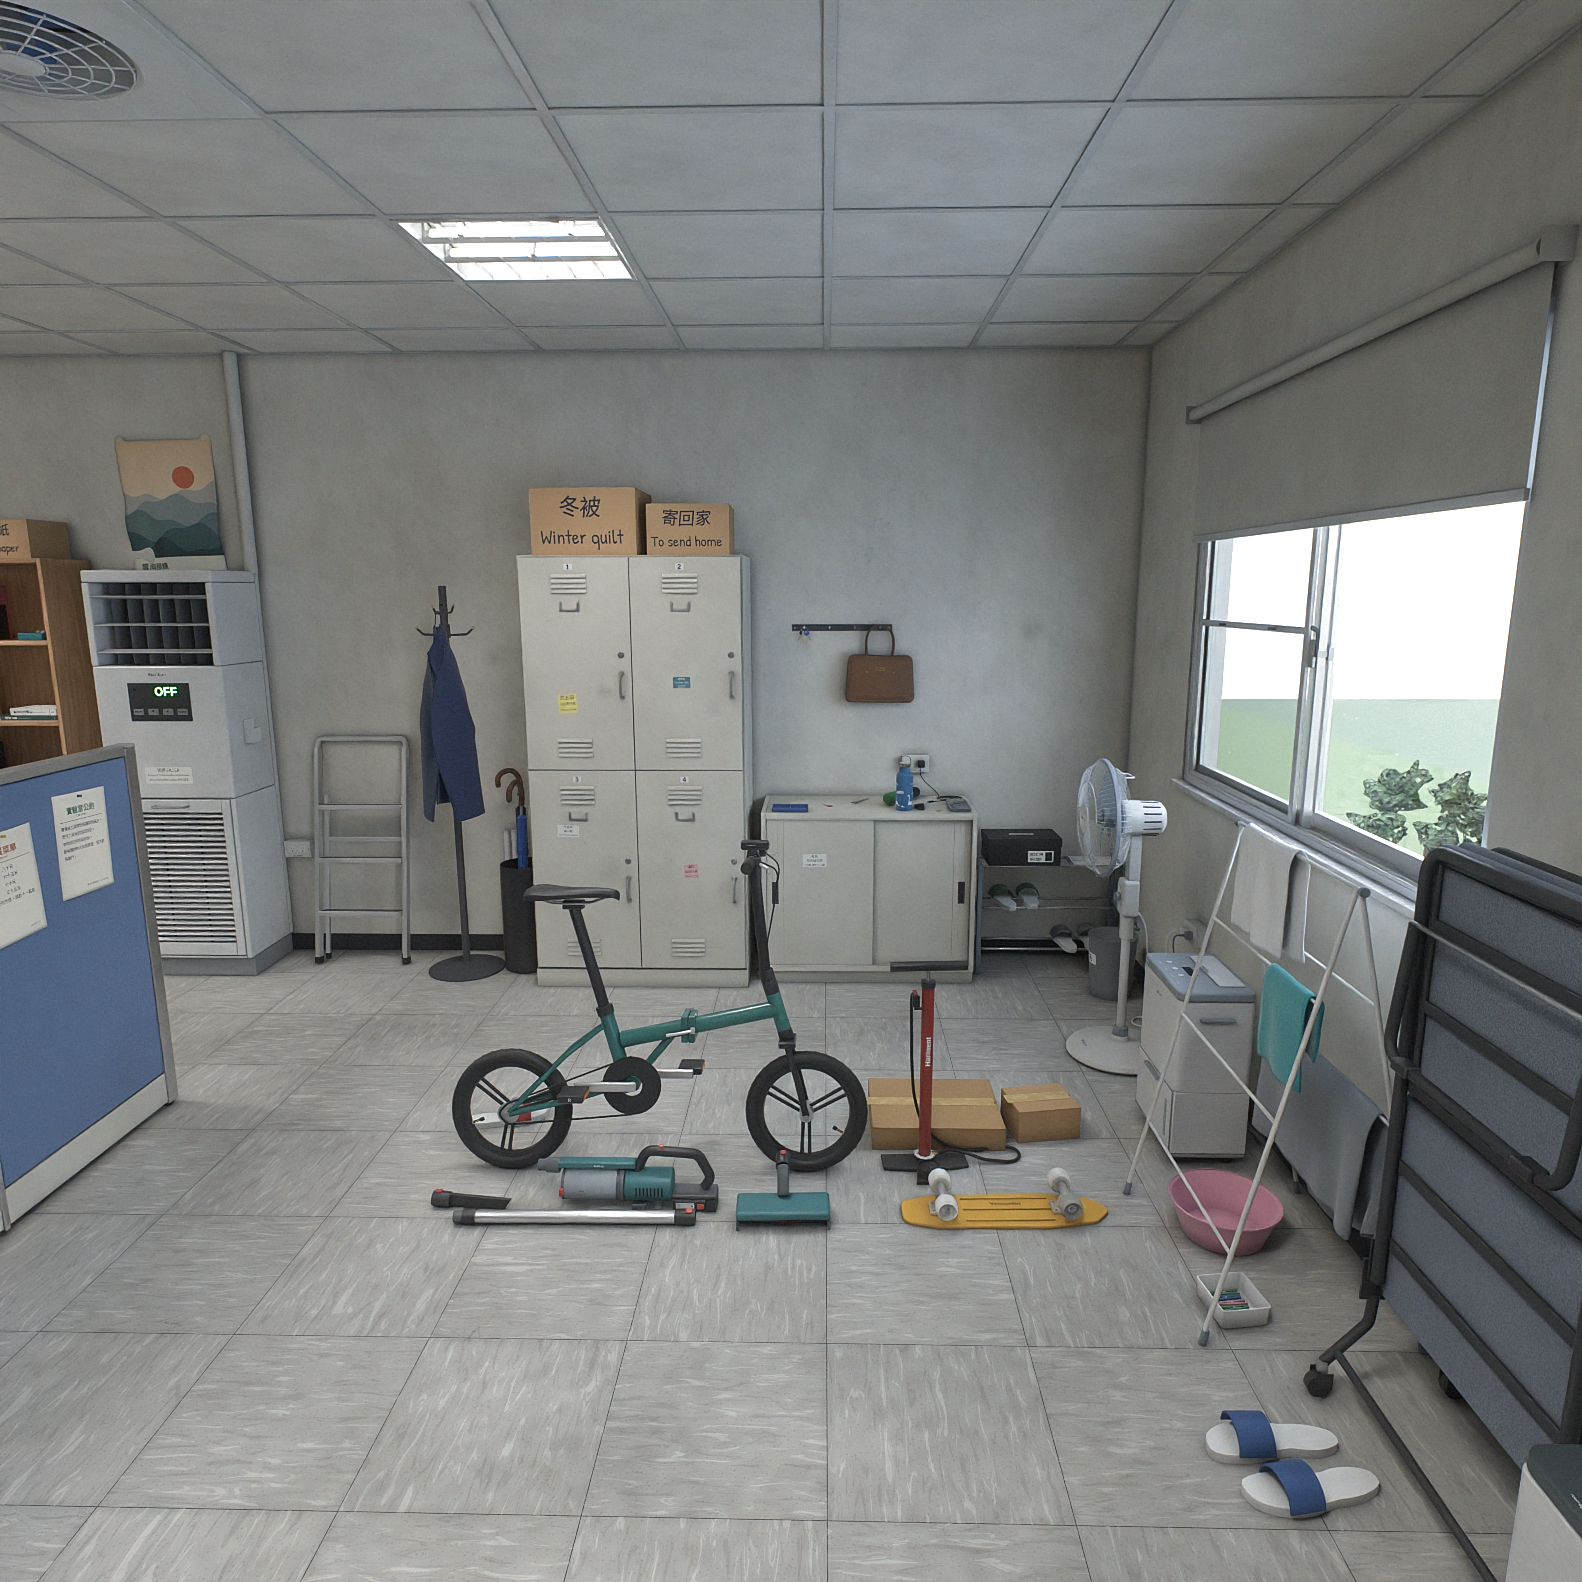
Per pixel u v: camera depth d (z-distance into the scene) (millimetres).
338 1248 2656
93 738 4579
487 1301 2457
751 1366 2248
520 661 4596
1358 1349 2294
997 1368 2241
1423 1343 1955
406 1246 2664
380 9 1793
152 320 3840
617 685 4155
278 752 4702
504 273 3344
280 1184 2944
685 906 4324
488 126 2244
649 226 2864
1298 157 2418
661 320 3861
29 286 3393
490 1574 1774
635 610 4096
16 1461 2008
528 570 4077
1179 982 2995
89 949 3013
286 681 4639
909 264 3202
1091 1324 2374
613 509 4066
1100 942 4207
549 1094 3051
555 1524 1869
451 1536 1846
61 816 2899
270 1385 2198
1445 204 2260
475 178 2527
